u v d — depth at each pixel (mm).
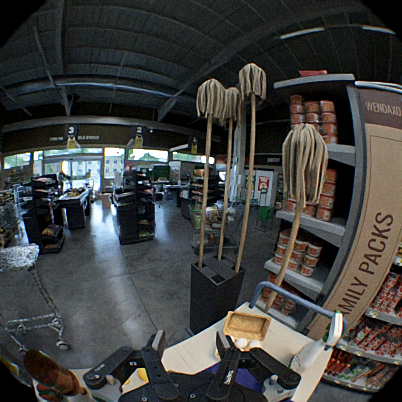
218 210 2478
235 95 720
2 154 2506
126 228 2594
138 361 64
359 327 326
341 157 464
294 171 417
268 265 833
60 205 2146
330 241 534
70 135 2642
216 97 657
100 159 7489
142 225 2807
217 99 645
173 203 6181
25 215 1246
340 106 532
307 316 572
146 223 2898
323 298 518
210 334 418
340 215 752
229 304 873
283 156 434
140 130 3855
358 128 355
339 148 463
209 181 4035
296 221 455
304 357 188
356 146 387
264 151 9451
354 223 431
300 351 231
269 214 3842
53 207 1759
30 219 1322
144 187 2655
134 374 204
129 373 52
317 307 328
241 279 874
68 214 2654
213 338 399
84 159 6825
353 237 433
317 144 341
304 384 129
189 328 1080
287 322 680
